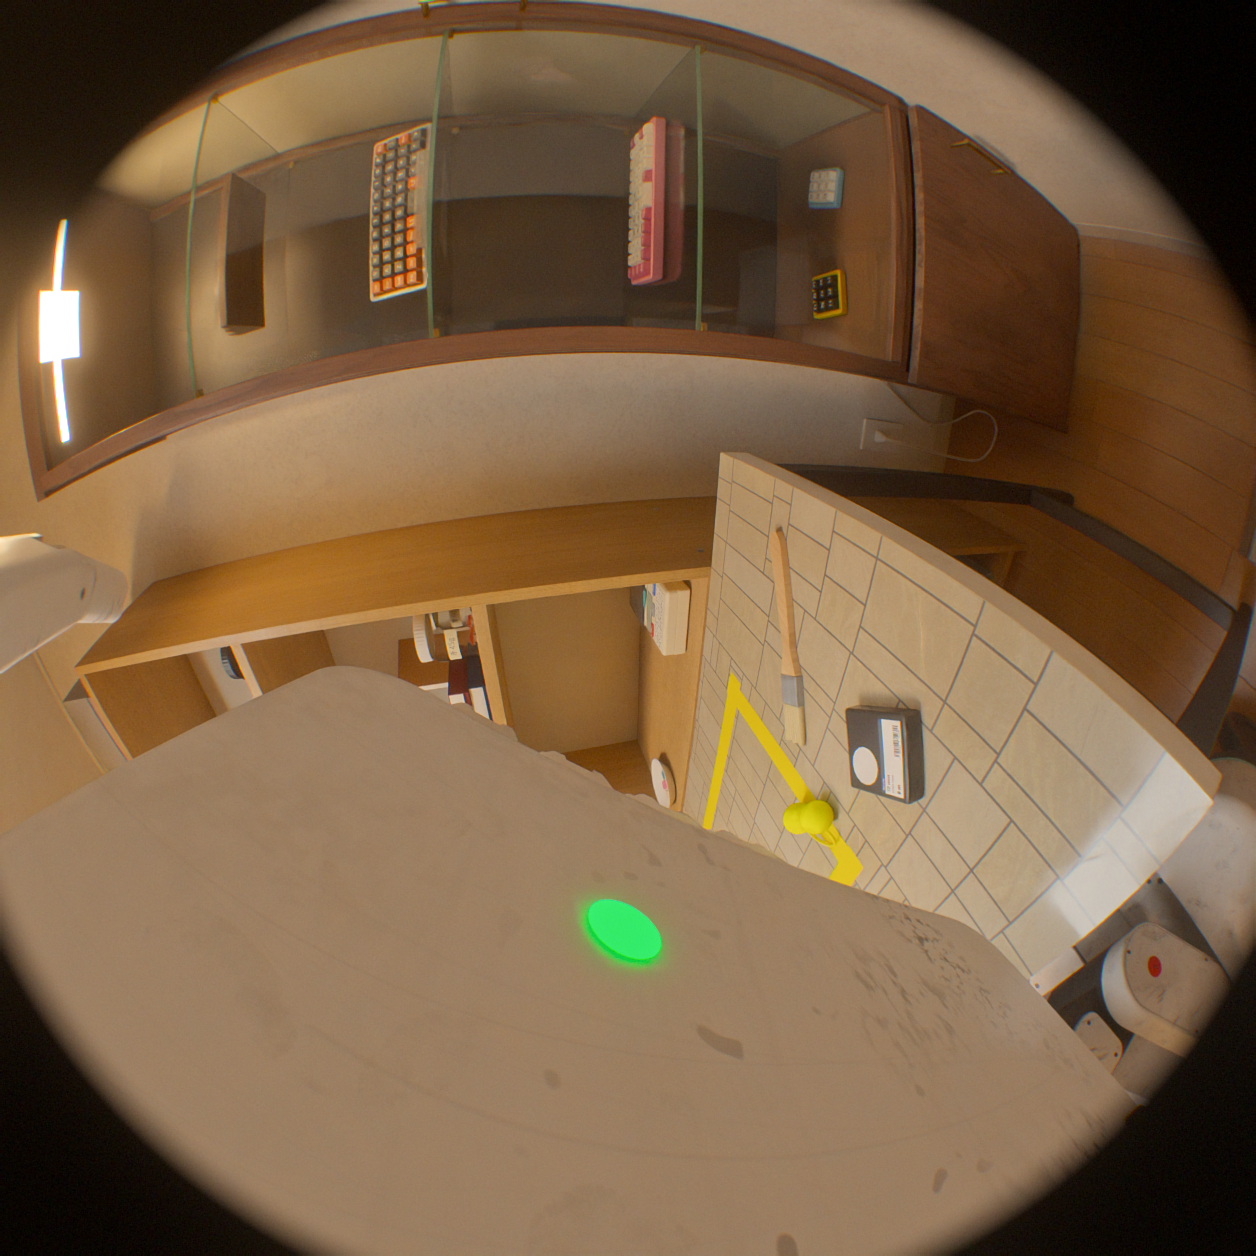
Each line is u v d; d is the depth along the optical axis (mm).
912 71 194
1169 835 97
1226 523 314
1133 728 124
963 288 425
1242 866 148
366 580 587
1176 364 322
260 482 636
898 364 480
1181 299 244
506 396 699
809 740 406
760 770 506
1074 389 575
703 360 745
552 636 950
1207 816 224
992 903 202
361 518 731
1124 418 483
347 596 549
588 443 778
